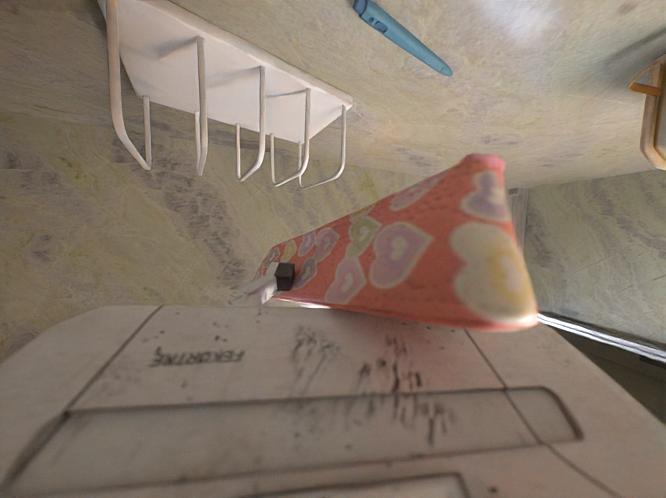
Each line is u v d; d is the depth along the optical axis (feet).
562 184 2.691
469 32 0.661
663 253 2.030
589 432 0.195
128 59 0.726
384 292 0.211
